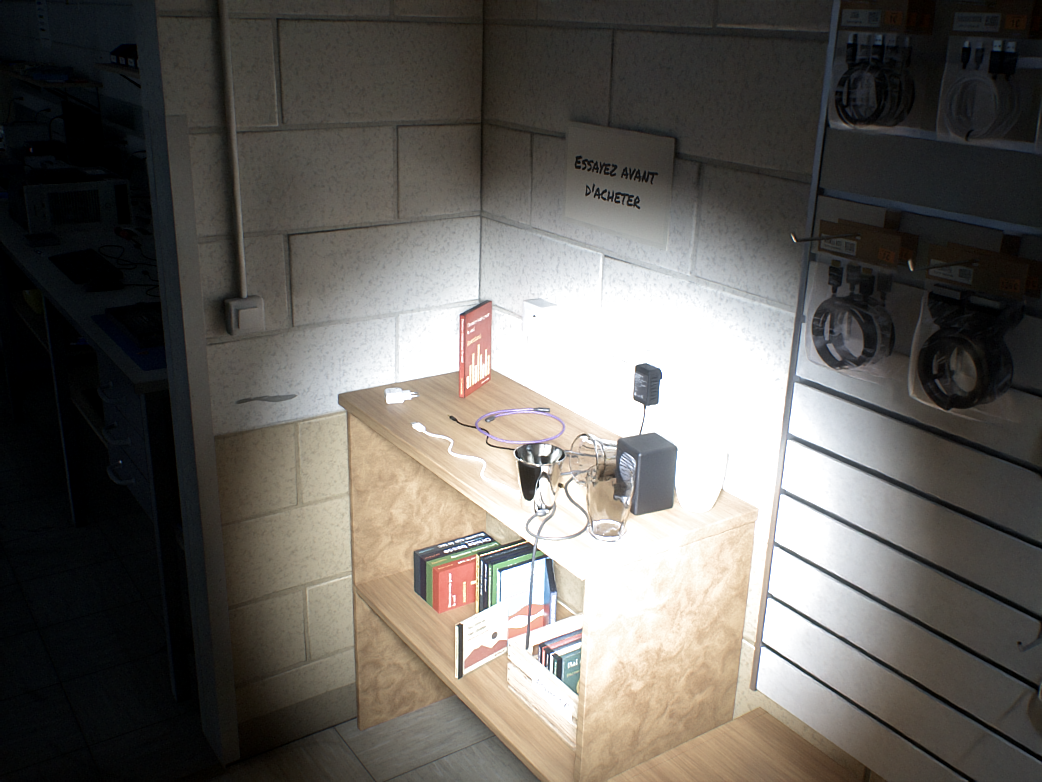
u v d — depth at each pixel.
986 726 1.497
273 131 2.066
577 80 2.024
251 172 2.065
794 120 1.604
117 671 2.799
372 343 2.339
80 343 4.814
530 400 2.278
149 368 2.401
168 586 2.564
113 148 4.523
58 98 5.922
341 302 2.263
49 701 2.672
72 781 2.401
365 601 2.413
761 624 1.827
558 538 1.675
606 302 2.069
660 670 1.789
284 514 2.344
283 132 2.077
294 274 2.181
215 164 2.020
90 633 2.963
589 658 1.674
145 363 2.434
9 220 3.952
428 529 2.522
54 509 3.674
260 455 2.264
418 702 2.675
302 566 2.413
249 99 2.019
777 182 1.653
